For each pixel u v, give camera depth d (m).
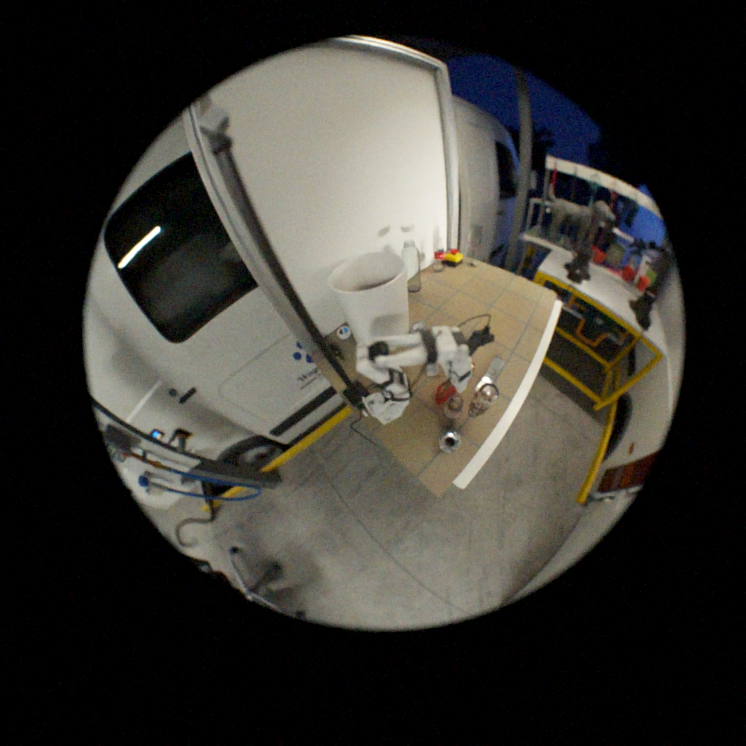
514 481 0.796
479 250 1.897
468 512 0.747
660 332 0.369
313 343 0.631
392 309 0.481
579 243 0.902
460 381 0.353
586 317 1.043
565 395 1.046
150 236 0.329
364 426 1.241
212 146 0.086
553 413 0.996
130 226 0.238
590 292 0.685
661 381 0.361
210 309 0.553
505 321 0.606
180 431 0.660
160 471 0.322
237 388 0.769
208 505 0.728
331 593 0.430
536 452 0.869
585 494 0.508
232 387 0.746
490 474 0.871
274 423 1.051
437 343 0.291
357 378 0.559
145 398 0.469
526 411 1.071
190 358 0.539
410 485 0.931
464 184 1.251
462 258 0.940
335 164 0.395
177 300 0.509
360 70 0.214
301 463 1.094
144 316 0.357
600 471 0.562
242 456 1.197
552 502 0.610
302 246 0.476
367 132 0.379
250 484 0.783
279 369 0.901
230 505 0.830
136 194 0.171
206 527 0.632
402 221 0.667
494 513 0.699
